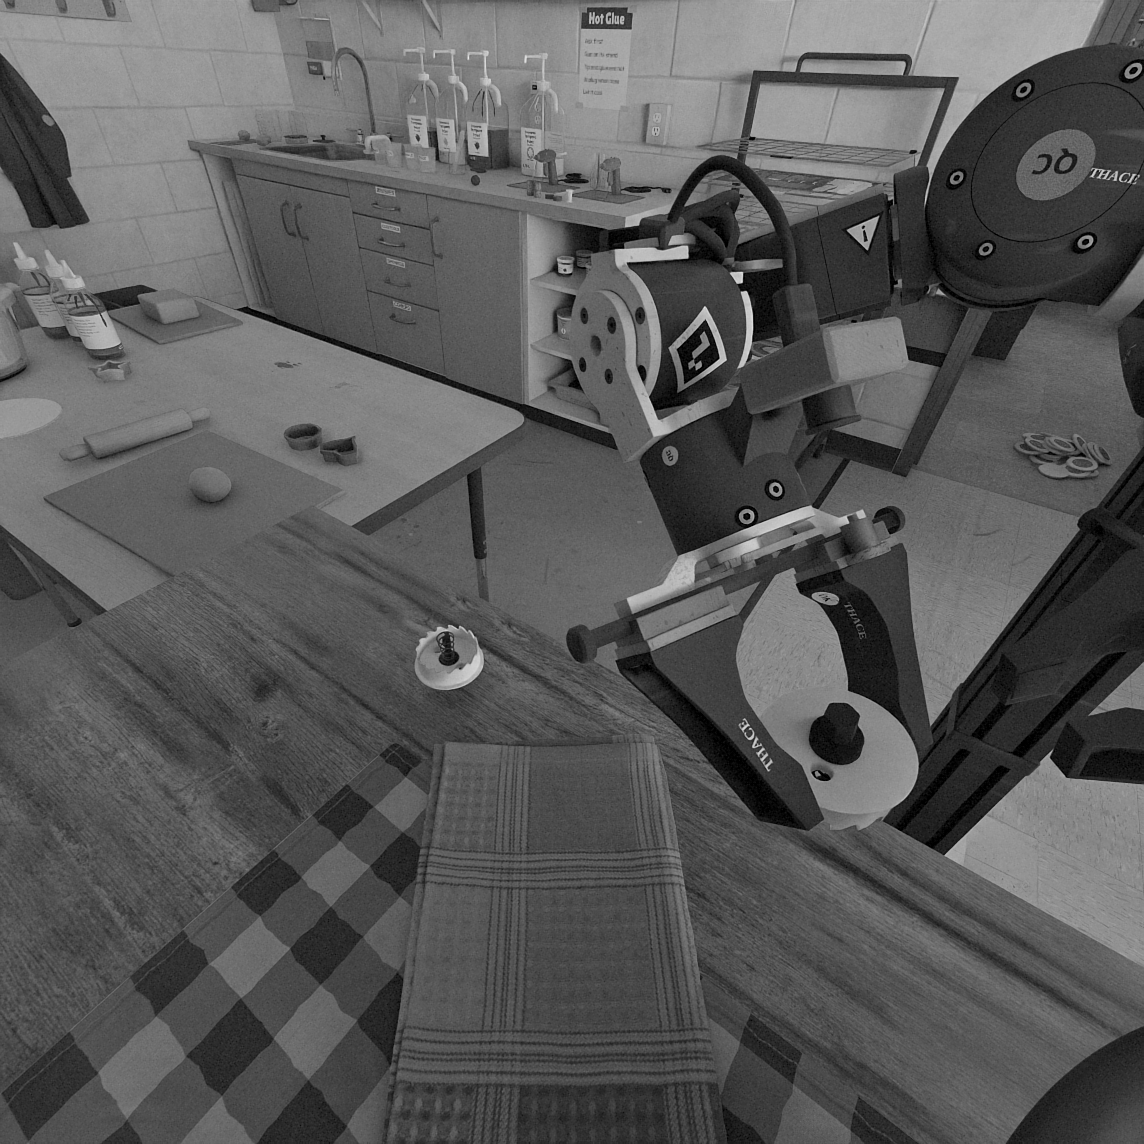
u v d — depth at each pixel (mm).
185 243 3022
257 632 541
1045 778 1380
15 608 1679
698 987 331
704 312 227
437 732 467
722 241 250
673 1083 302
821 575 254
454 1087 298
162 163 2825
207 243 3102
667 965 338
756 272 393
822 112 1955
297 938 356
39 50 2377
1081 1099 130
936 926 374
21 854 389
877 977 352
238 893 374
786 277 186
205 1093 304
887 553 255
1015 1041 332
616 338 224
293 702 484
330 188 2523
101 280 2804
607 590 1817
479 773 424
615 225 1886
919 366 2172
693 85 2117
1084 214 295
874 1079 317
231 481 926
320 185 2546
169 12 2645
